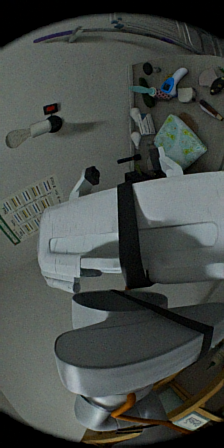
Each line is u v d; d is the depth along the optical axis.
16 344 0.420
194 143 0.370
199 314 0.051
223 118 0.239
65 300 0.650
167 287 0.680
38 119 0.361
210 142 0.344
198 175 0.080
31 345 0.442
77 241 0.110
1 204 0.485
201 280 0.057
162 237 0.083
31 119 0.342
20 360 0.352
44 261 0.119
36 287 0.691
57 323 0.557
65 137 0.490
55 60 0.170
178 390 0.197
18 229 0.626
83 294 0.110
